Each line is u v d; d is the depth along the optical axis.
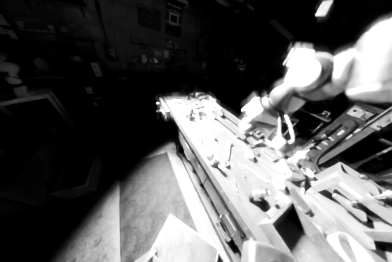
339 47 2.192
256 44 3.707
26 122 1.630
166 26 2.136
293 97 0.168
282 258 0.180
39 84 1.373
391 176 1.118
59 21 1.327
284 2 1.619
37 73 1.326
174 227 0.831
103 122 1.971
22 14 1.185
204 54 2.980
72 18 1.446
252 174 0.601
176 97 1.413
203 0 2.028
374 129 1.153
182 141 1.155
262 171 0.627
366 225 0.383
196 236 0.802
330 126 1.604
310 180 0.610
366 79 0.086
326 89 0.130
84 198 0.977
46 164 0.844
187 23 2.287
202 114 1.088
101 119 2.035
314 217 0.436
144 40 1.986
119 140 1.564
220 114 1.187
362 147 2.011
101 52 1.887
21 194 0.624
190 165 1.324
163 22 2.070
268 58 3.706
